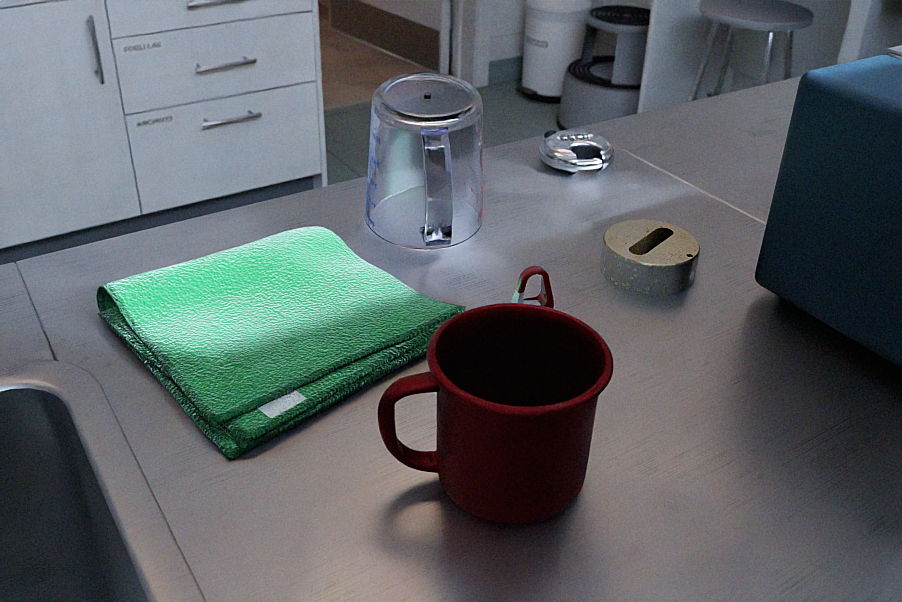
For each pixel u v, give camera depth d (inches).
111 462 18.30
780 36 110.97
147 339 21.22
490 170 31.34
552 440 16.04
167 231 26.98
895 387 21.25
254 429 18.85
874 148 20.07
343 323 22.12
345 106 135.69
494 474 16.45
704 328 23.23
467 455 16.54
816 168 21.58
